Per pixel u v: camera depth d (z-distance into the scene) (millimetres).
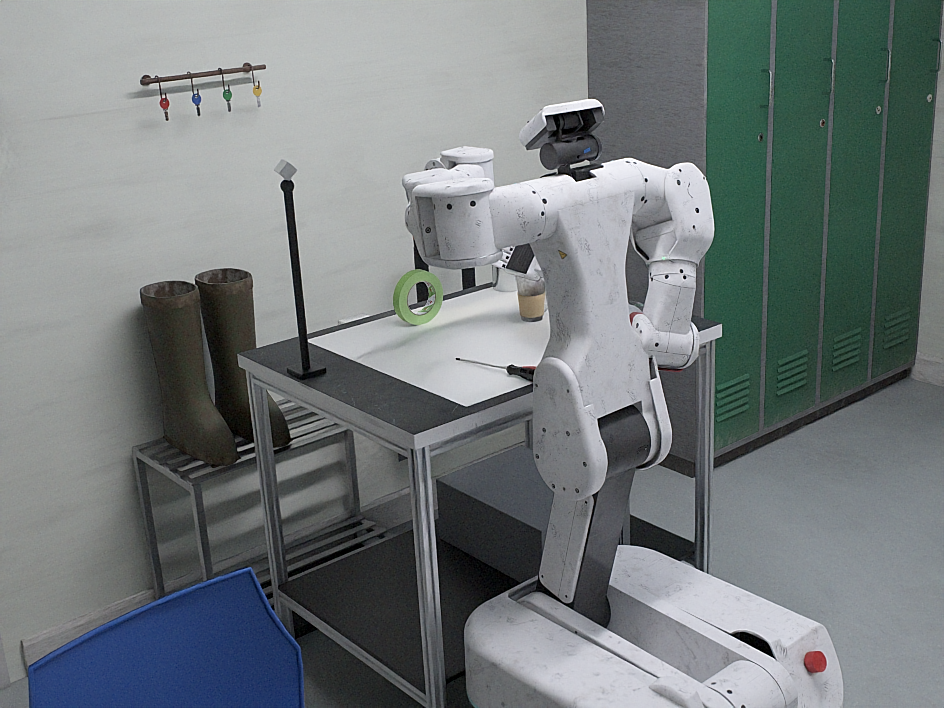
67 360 2787
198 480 2699
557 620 2310
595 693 2093
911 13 3877
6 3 2526
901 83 3931
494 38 3382
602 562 2332
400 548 2933
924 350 4375
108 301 2819
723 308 3593
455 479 2907
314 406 2449
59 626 2917
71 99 2658
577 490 2145
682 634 2284
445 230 1978
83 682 1565
